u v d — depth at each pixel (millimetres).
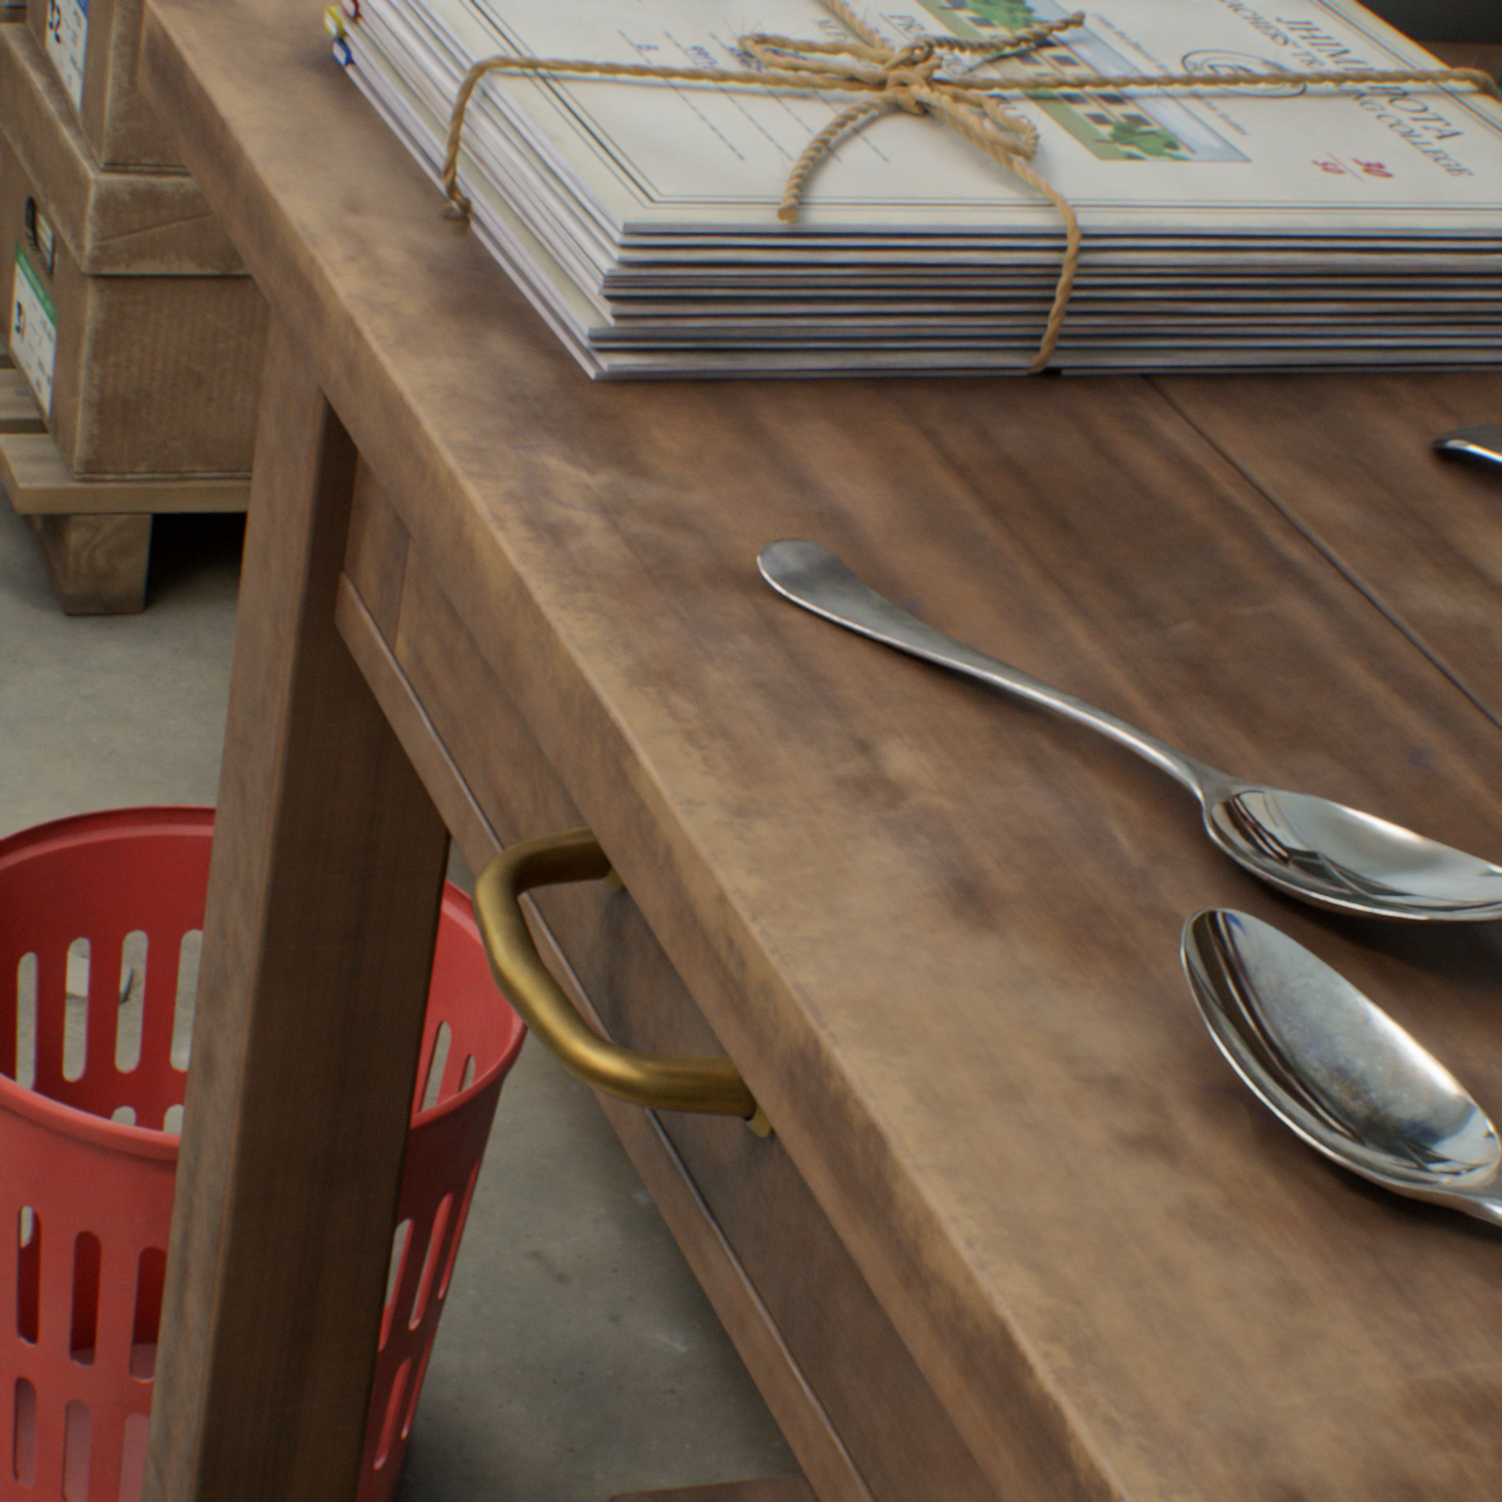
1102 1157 666
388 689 1082
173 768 2261
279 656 1142
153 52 1113
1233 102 1060
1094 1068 691
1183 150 1018
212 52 1084
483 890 880
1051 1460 608
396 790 1170
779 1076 706
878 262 936
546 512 857
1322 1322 634
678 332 931
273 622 1147
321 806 1163
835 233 936
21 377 2482
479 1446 1767
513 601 835
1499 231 1006
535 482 869
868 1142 669
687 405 921
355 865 1178
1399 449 968
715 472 890
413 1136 1505
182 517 2551
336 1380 1279
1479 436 960
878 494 893
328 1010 1202
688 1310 1882
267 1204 1232
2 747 2251
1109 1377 611
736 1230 854
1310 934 746
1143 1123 678
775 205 934
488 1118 1573
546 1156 1977
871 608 834
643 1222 1940
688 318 928
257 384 2377
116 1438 1557
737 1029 724
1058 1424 605
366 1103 1226
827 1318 809
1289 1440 605
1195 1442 600
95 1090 1721
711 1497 1417
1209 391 981
